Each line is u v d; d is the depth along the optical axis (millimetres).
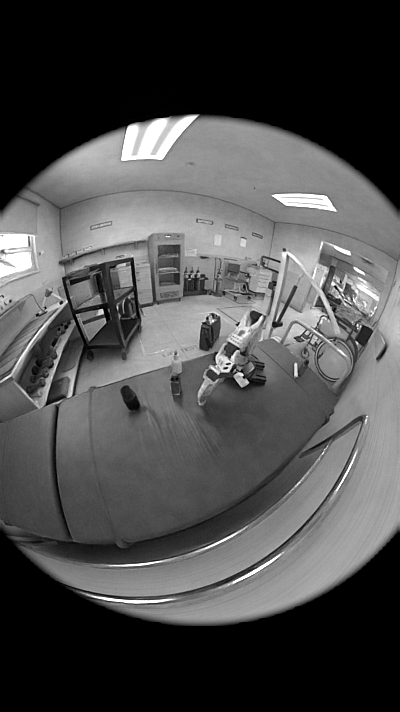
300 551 65
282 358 694
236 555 143
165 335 1905
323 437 644
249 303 3224
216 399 499
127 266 2074
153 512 233
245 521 328
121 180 622
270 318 1398
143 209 1516
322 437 662
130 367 1439
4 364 311
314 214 1106
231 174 735
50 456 259
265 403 493
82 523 147
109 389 493
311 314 3569
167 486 290
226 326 2188
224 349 398
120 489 261
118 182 648
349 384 1153
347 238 1109
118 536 157
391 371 251
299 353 1837
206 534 339
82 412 406
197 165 562
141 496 259
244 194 1351
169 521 220
